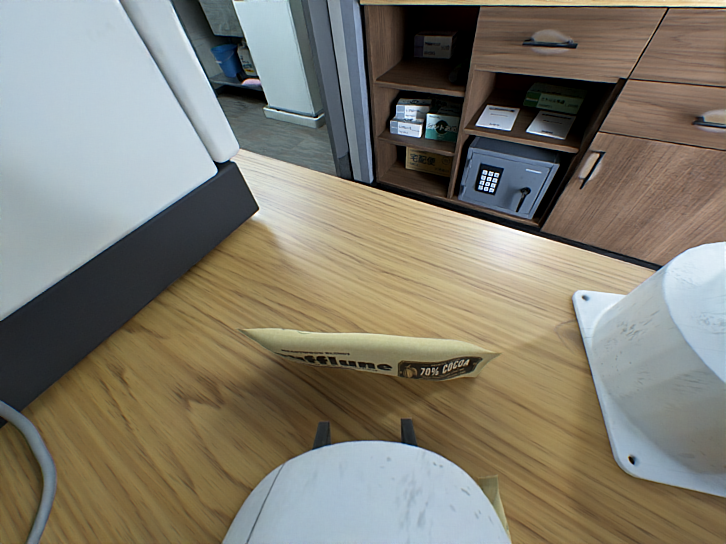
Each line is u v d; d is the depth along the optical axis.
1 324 0.174
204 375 0.218
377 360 0.169
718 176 0.870
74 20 0.152
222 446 0.187
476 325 0.225
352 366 0.182
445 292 0.246
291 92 2.229
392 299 0.246
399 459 0.071
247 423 0.194
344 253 0.285
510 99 1.330
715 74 0.731
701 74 0.743
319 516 0.057
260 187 0.370
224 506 0.167
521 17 0.841
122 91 0.180
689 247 1.052
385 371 0.181
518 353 0.208
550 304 0.231
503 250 0.270
